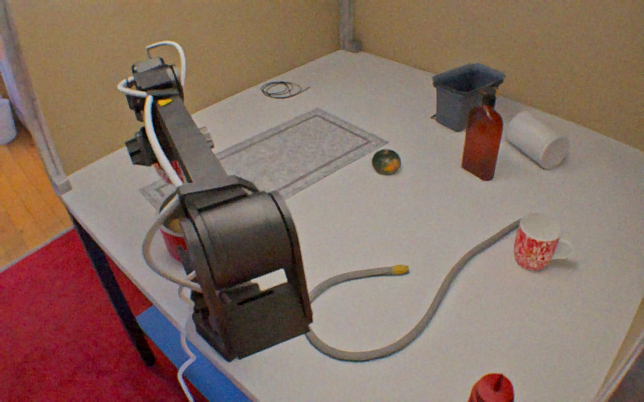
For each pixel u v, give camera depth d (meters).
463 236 1.017
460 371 0.760
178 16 1.306
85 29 1.116
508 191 1.133
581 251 0.962
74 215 1.151
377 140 1.321
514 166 1.215
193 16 1.343
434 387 0.740
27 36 1.004
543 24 1.306
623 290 0.868
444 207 1.094
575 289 0.882
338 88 1.596
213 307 0.375
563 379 0.729
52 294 2.028
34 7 0.984
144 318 1.640
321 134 1.355
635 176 1.168
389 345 0.794
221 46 1.466
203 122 1.447
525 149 1.212
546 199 1.105
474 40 1.499
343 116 1.442
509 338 0.805
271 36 1.598
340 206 1.109
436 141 1.318
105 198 1.163
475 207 1.091
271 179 1.194
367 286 0.918
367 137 1.335
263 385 0.754
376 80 1.639
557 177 1.173
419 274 0.937
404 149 1.290
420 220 1.062
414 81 1.627
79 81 1.167
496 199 1.111
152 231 0.416
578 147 1.283
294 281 0.421
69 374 1.694
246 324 0.408
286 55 1.687
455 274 0.919
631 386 0.217
